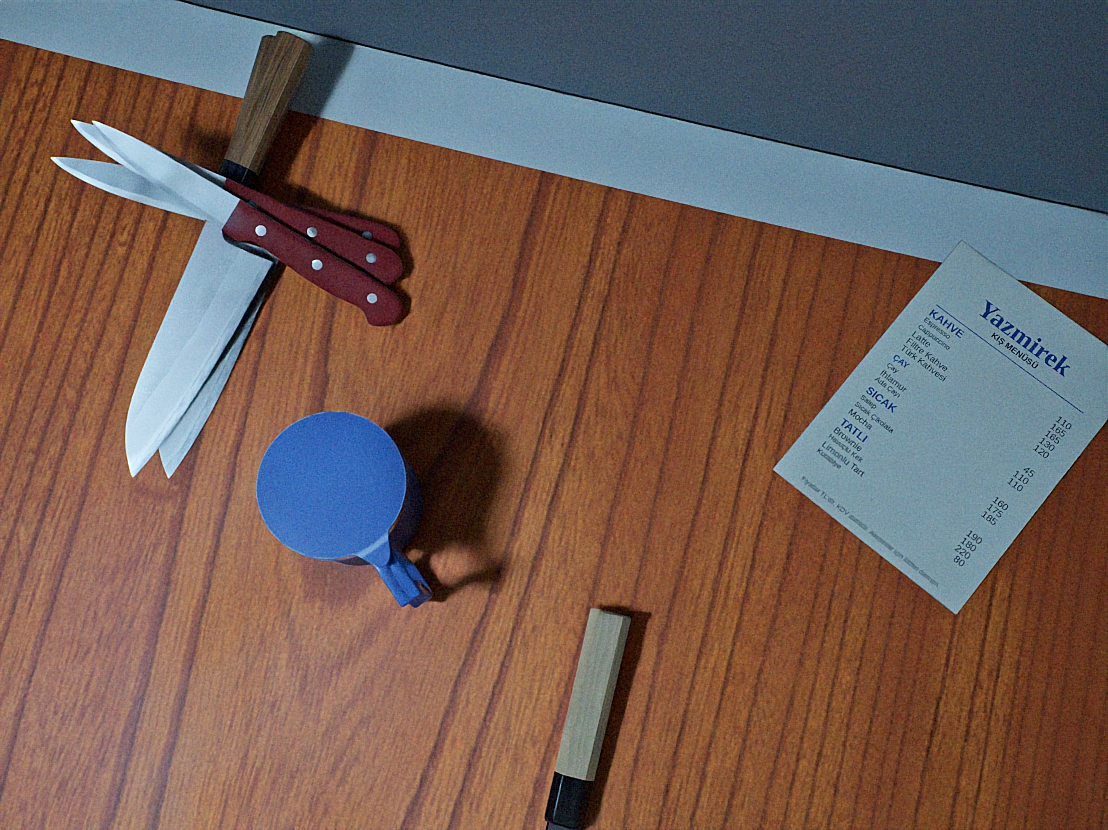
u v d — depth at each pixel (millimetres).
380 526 649
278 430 764
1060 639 733
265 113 761
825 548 746
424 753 720
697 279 785
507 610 738
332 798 715
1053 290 781
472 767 718
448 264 788
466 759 719
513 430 763
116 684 730
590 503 753
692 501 753
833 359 772
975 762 718
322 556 646
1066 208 794
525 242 791
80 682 731
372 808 714
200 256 764
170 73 819
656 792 715
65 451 762
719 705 725
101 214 797
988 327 774
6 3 831
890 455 756
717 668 730
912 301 778
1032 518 749
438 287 785
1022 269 785
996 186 794
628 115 811
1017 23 616
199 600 741
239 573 745
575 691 707
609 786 716
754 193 798
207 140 808
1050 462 755
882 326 777
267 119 761
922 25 637
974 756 718
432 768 718
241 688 729
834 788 715
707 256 788
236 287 766
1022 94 679
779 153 804
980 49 646
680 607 738
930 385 766
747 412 765
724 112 785
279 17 817
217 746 722
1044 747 719
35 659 734
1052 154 736
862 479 753
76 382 772
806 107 752
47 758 722
